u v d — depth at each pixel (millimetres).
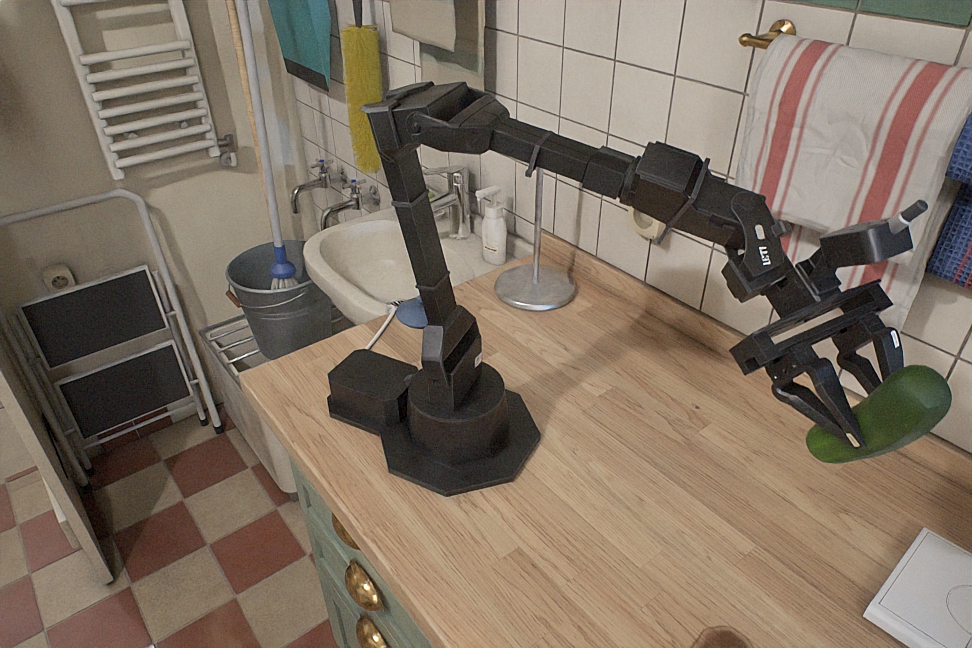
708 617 689
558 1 1058
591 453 878
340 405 939
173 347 1984
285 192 2124
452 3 1113
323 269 1355
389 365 947
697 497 817
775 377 557
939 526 778
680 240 1038
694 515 795
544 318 1133
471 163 1406
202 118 1795
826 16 756
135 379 1946
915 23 691
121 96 1646
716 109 908
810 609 695
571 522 789
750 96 763
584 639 672
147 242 1929
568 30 1063
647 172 577
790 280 557
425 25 1193
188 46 1685
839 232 504
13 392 1393
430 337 788
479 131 624
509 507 808
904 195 672
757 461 863
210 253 2061
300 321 1819
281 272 1823
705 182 594
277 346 1859
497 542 767
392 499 820
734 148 910
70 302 1765
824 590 713
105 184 1794
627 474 848
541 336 1091
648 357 1043
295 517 1921
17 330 1735
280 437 939
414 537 774
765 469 852
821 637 670
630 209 1053
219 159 1950
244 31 1509
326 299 1866
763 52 828
